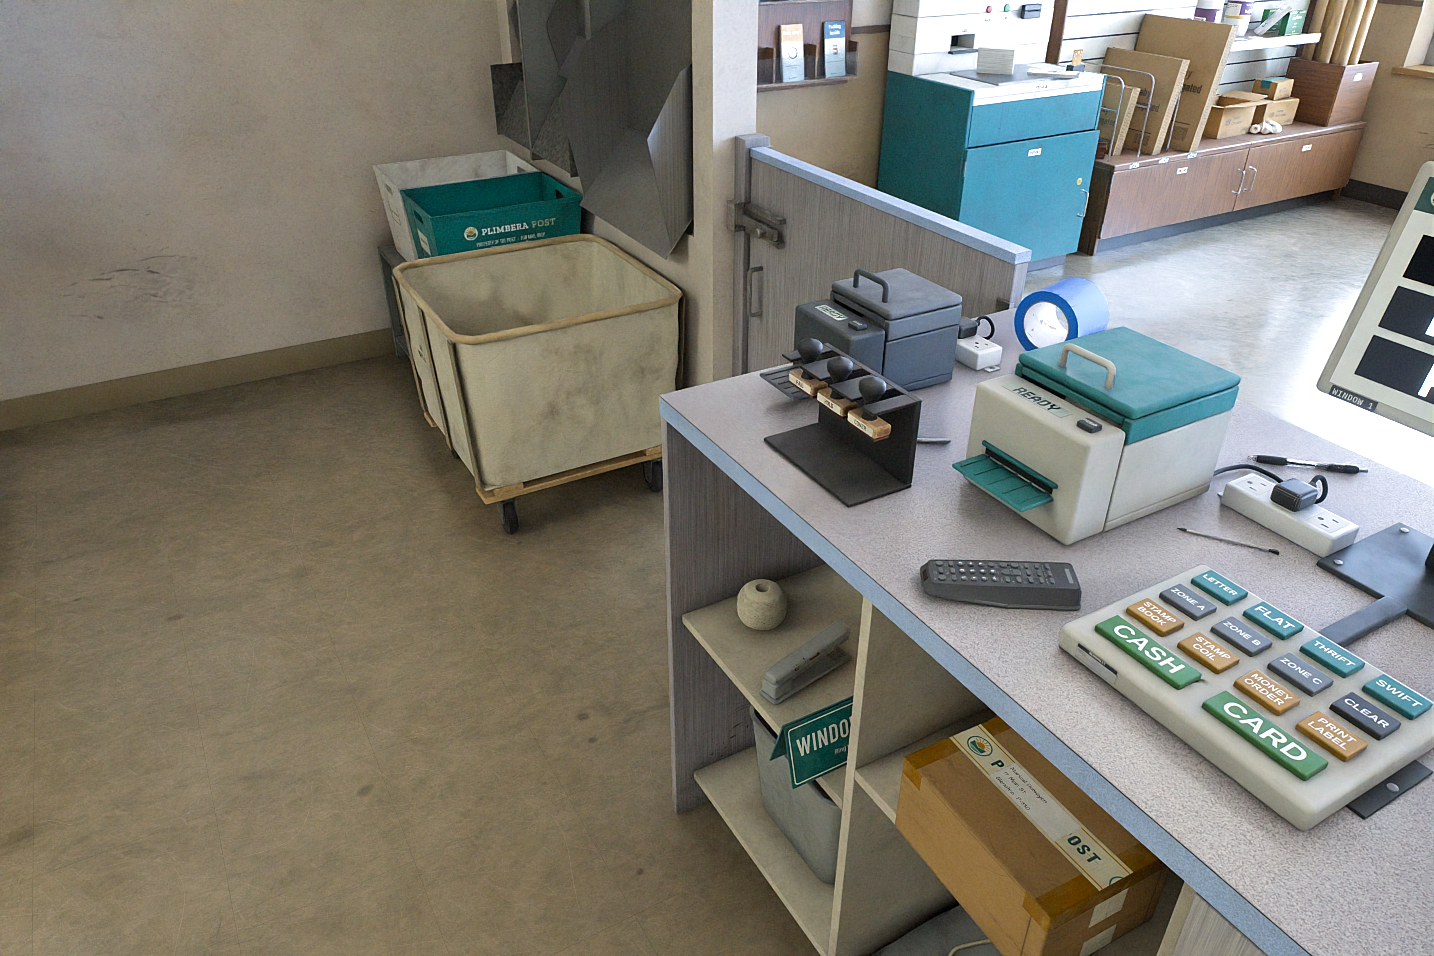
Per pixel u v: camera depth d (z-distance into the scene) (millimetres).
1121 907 1065
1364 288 1061
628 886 1815
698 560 1670
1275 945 754
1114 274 4594
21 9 2819
